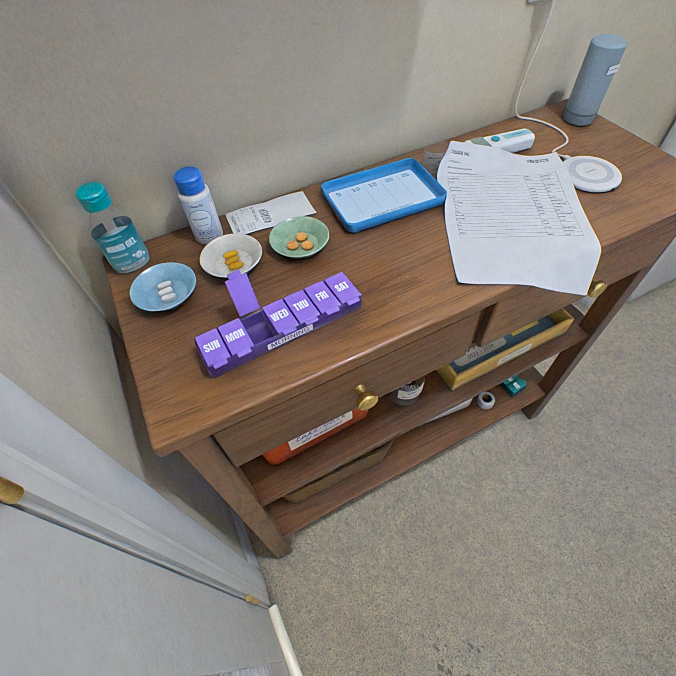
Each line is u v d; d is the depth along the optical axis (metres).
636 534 1.130
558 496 1.193
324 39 0.565
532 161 0.727
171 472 0.711
